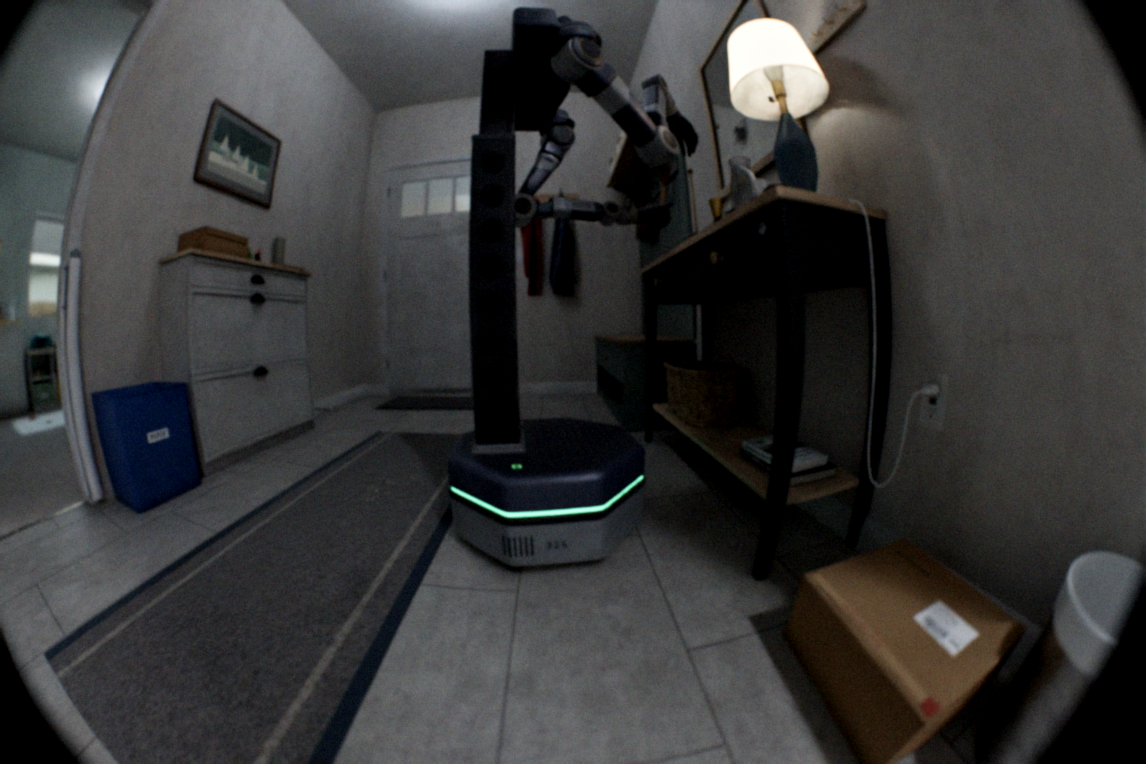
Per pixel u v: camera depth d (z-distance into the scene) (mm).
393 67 2155
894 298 551
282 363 1518
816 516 775
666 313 2227
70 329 397
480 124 801
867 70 455
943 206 376
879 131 492
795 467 669
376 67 2101
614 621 548
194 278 915
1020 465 215
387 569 673
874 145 521
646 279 1554
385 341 2907
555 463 765
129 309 716
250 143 1305
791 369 563
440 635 500
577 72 669
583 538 705
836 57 533
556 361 2952
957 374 383
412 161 2802
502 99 802
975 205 299
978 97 208
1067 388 135
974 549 269
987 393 309
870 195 577
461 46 2057
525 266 2771
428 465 1354
